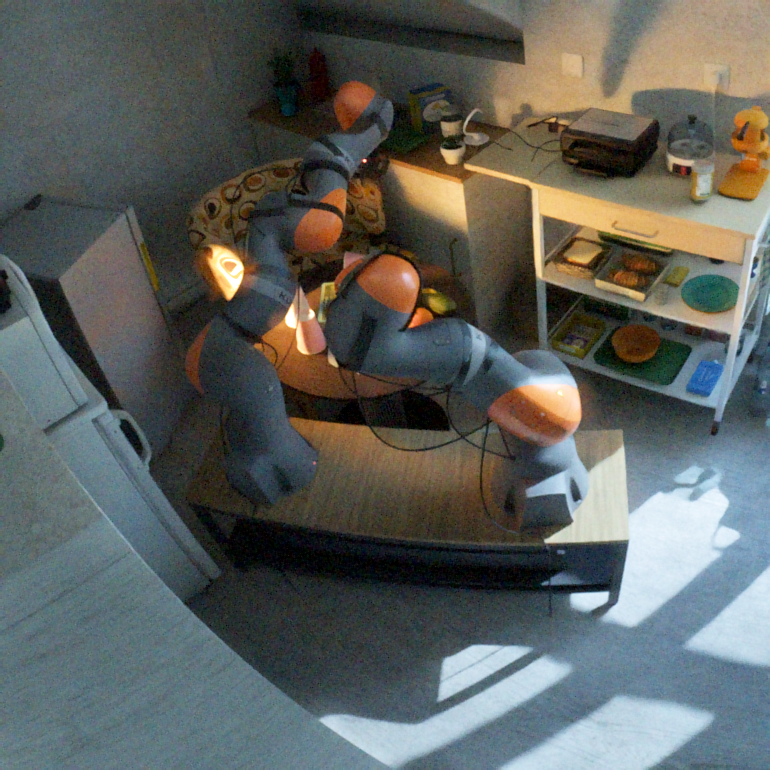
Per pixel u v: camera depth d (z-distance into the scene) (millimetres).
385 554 1439
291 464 1422
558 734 985
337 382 1673
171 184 2683
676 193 1921
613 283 2102
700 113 2187
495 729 1013
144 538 1235
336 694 1105
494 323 2642
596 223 1972
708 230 1764
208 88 2807
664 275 2105
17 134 2049
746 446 1896
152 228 2610
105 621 316
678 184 1968
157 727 325
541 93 2529
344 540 1435
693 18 2101
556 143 2293
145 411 1886
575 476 1361
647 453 1944
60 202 2020
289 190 2591
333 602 1422
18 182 2060
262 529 1536
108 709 286
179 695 360
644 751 894
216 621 1291
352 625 1347
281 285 1474
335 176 1673
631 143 1986
